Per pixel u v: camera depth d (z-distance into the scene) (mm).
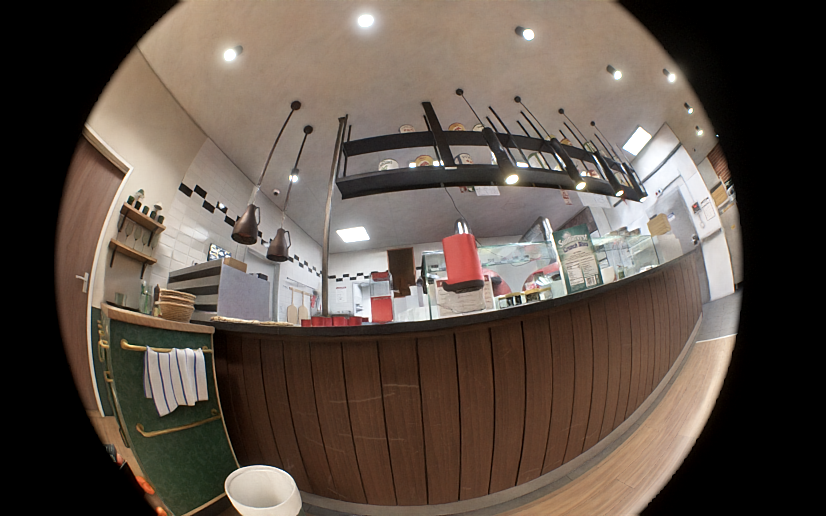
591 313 534
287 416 528
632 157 1482
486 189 1436
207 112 983
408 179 1415
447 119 1807
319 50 889
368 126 1860
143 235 678
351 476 441
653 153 938
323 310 1137
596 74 626
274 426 513
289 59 884
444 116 1768
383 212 3707
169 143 751
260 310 1255
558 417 435
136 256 572
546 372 503
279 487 313
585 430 378
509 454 422
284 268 3199
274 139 1736
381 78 1292
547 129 1706
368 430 506
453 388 530
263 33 517
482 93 1420
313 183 2663
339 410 532
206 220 1510
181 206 1122
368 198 3230
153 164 637
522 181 1417
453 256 667
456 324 537
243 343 619
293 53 838
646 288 499
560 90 1088
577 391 454
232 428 498
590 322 529
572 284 648
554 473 337
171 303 402
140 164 477
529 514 196
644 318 459
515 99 1391
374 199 3276
